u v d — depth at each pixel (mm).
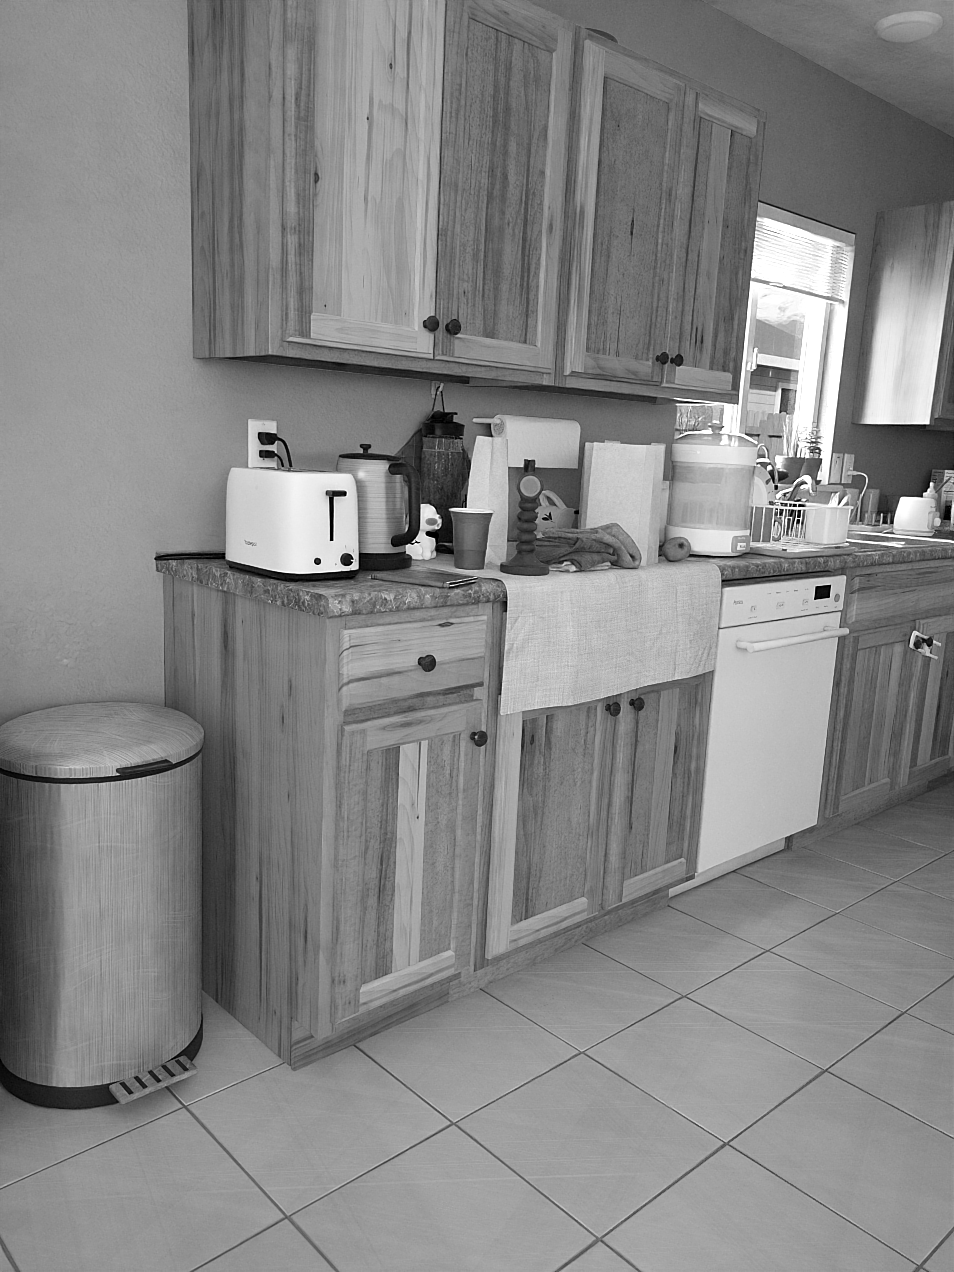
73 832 1688
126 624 2097
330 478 1798
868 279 3847
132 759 1701
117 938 1745
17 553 1929
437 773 1909
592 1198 1630
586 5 2665
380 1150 1714
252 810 1944
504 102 2134
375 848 1835
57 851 1693
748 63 3152
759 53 3180
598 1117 1824
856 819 3356
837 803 3033
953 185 4167
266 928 1945
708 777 2567
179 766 1777
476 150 2105
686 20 2931
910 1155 1775
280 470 1818
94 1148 1692
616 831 2311
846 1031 2140
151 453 2072
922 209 3683
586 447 2504
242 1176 1642
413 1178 1654
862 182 3705
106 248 1947
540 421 2655
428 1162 1691
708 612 2376
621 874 2351
